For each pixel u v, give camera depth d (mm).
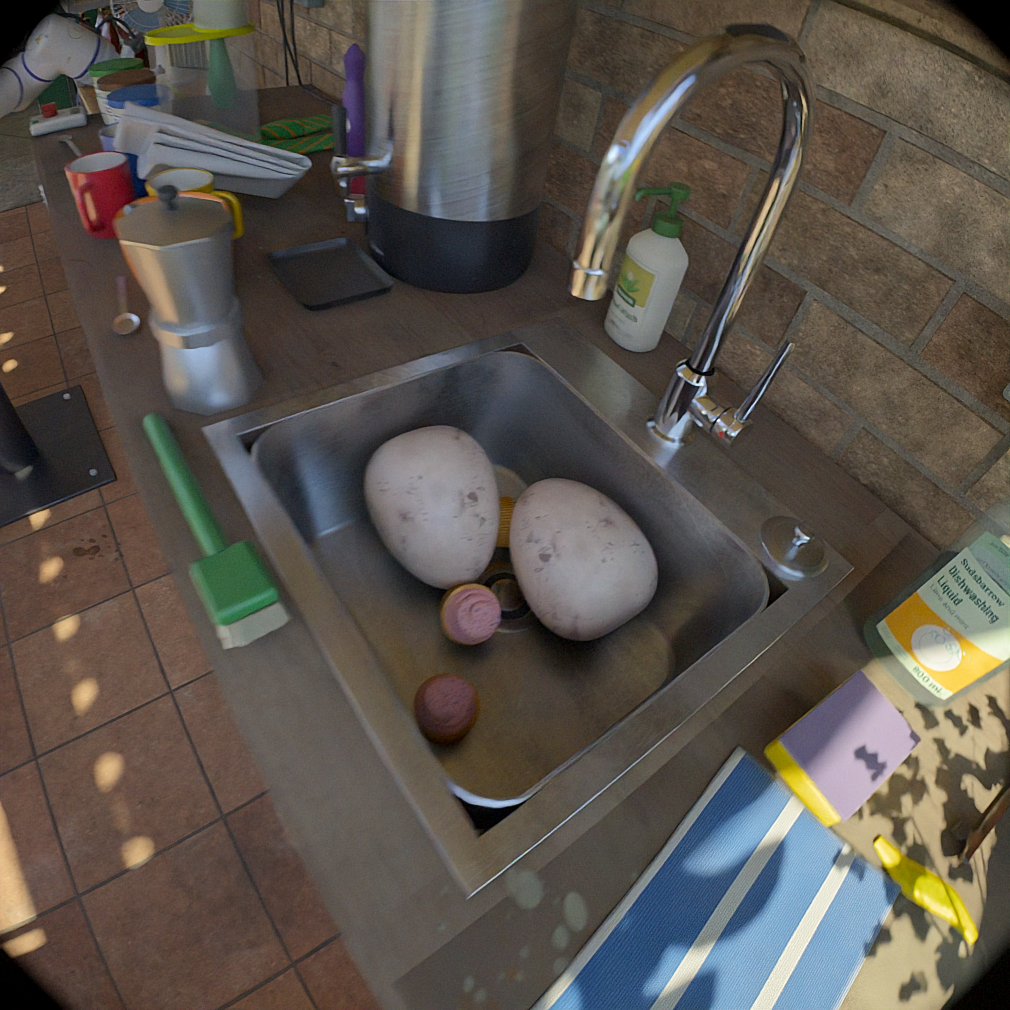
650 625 650
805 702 428
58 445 1591
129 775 1096
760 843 355
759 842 355
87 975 852
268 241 753
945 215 456
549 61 558
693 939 315
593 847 345
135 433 506
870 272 529
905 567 533
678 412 565
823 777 359
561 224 843
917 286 499
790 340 460
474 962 297
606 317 717
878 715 395
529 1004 287
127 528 1466
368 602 620
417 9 498
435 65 531
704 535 549
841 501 580
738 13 519
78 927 903
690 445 596
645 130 289
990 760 412
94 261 677
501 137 591
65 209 758
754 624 465
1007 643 360
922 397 534
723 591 551
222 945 939
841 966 309
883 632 447
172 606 1349
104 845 1005
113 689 1200
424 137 585
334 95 1234
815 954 313
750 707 420
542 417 686
